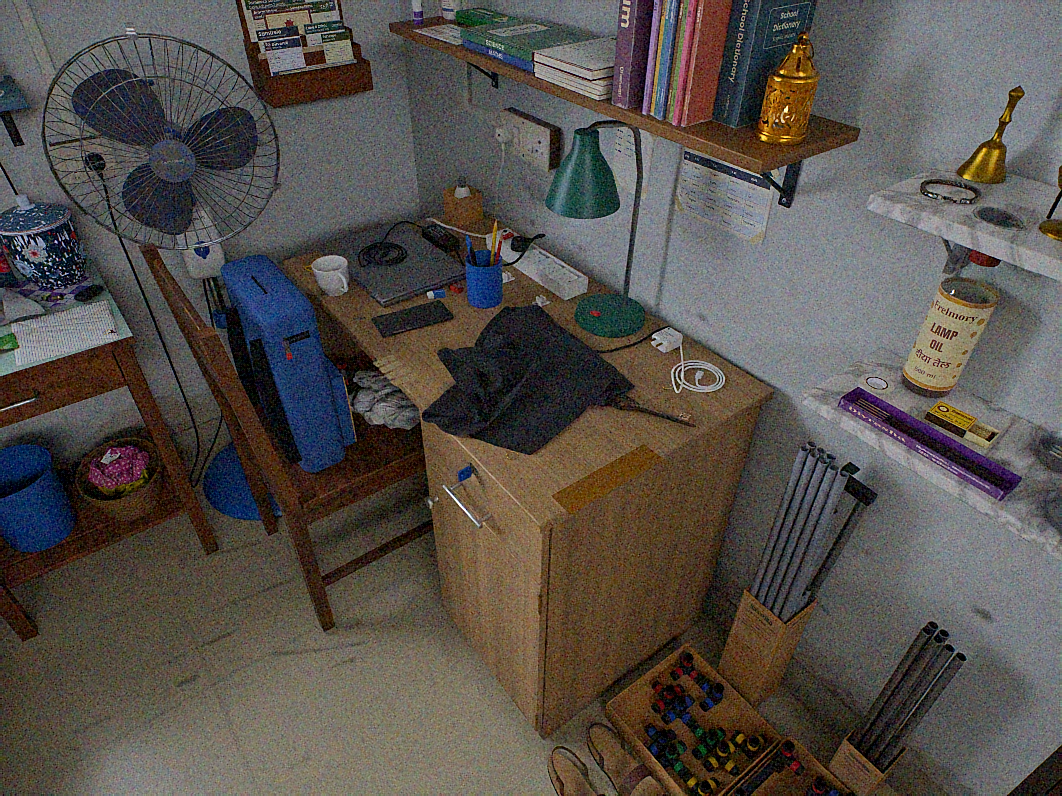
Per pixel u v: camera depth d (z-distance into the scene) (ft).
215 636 5.648
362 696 5.261
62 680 5.355
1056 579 3.328
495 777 4.816
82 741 5.000
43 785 4.772
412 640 5.625
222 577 6.092
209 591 5.980
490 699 5.247
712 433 4.004
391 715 5.149
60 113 5.075
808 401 3.294
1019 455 2.974
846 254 3.568
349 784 4.778
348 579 6.080
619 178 4.708
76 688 5.306
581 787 4.718
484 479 3.868
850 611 4.496
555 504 3.487
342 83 5.800
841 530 4.102
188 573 6.124
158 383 6.624
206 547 6.219
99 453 6.082
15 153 5.071
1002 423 3.135
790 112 2.998
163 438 5.409
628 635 4.953
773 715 5.164
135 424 6.700
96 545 5.702
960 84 2.870
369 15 6.044
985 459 2.890
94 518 5.925
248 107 5.843
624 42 3.322
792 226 3.763
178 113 4.447
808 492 3.865
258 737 5.023
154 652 5.537
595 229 5.123
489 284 4.798
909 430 3.068
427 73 6.205
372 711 5.172
